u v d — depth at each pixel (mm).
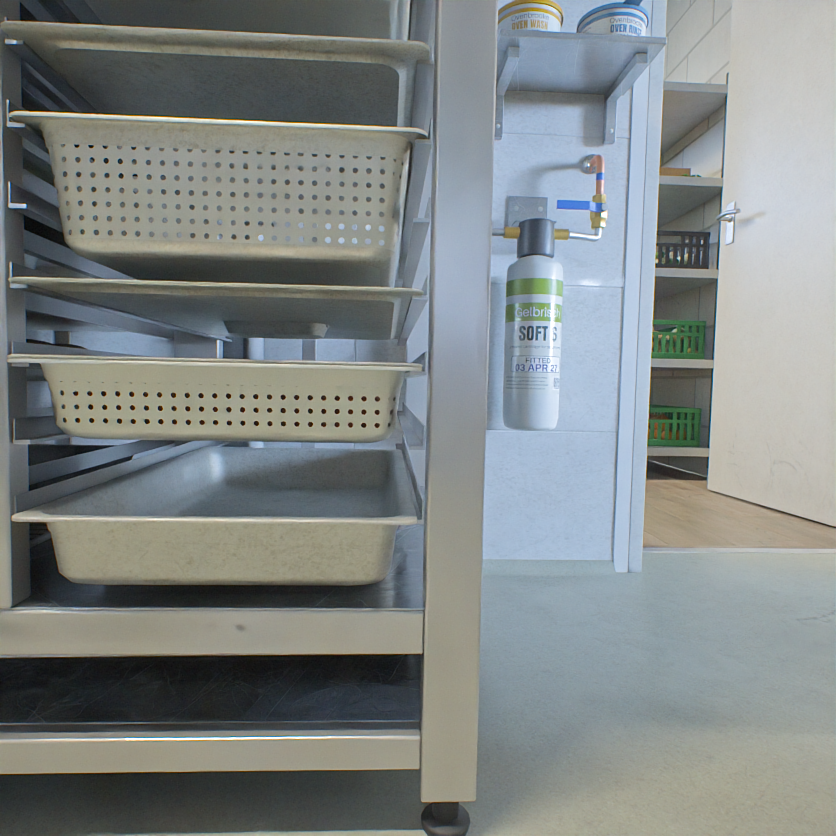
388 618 508
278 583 513
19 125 472
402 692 591
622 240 1248
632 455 1274
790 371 1912
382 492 956
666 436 2640
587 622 1011
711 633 977
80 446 977
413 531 773
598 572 1274
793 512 1891
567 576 1254
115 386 484
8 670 619
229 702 566
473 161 486
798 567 1352
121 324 867
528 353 1125
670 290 2900
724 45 2622
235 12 531
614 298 1254
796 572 1314
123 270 568
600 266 1249
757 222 2074
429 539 503
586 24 1096
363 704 568
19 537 500
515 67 1127
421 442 531
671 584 1216
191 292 490
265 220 493
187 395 509
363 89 528
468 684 513
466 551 505
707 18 2764
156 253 500
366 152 487
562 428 1266
